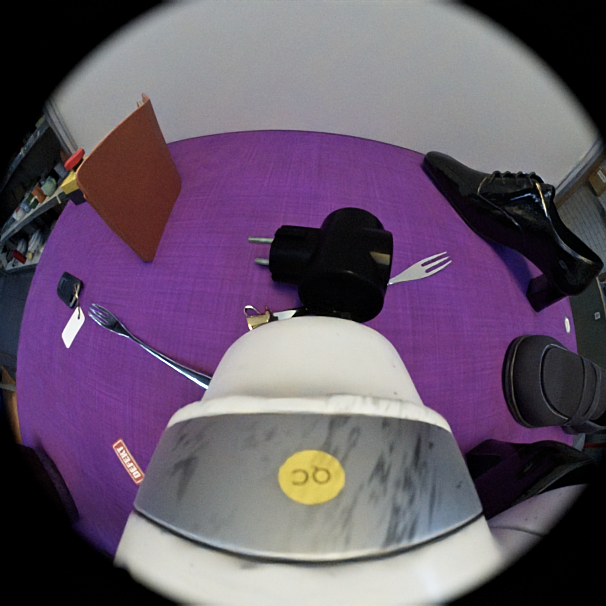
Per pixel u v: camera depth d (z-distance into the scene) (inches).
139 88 4.48
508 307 6.47
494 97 4.32
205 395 2.17
